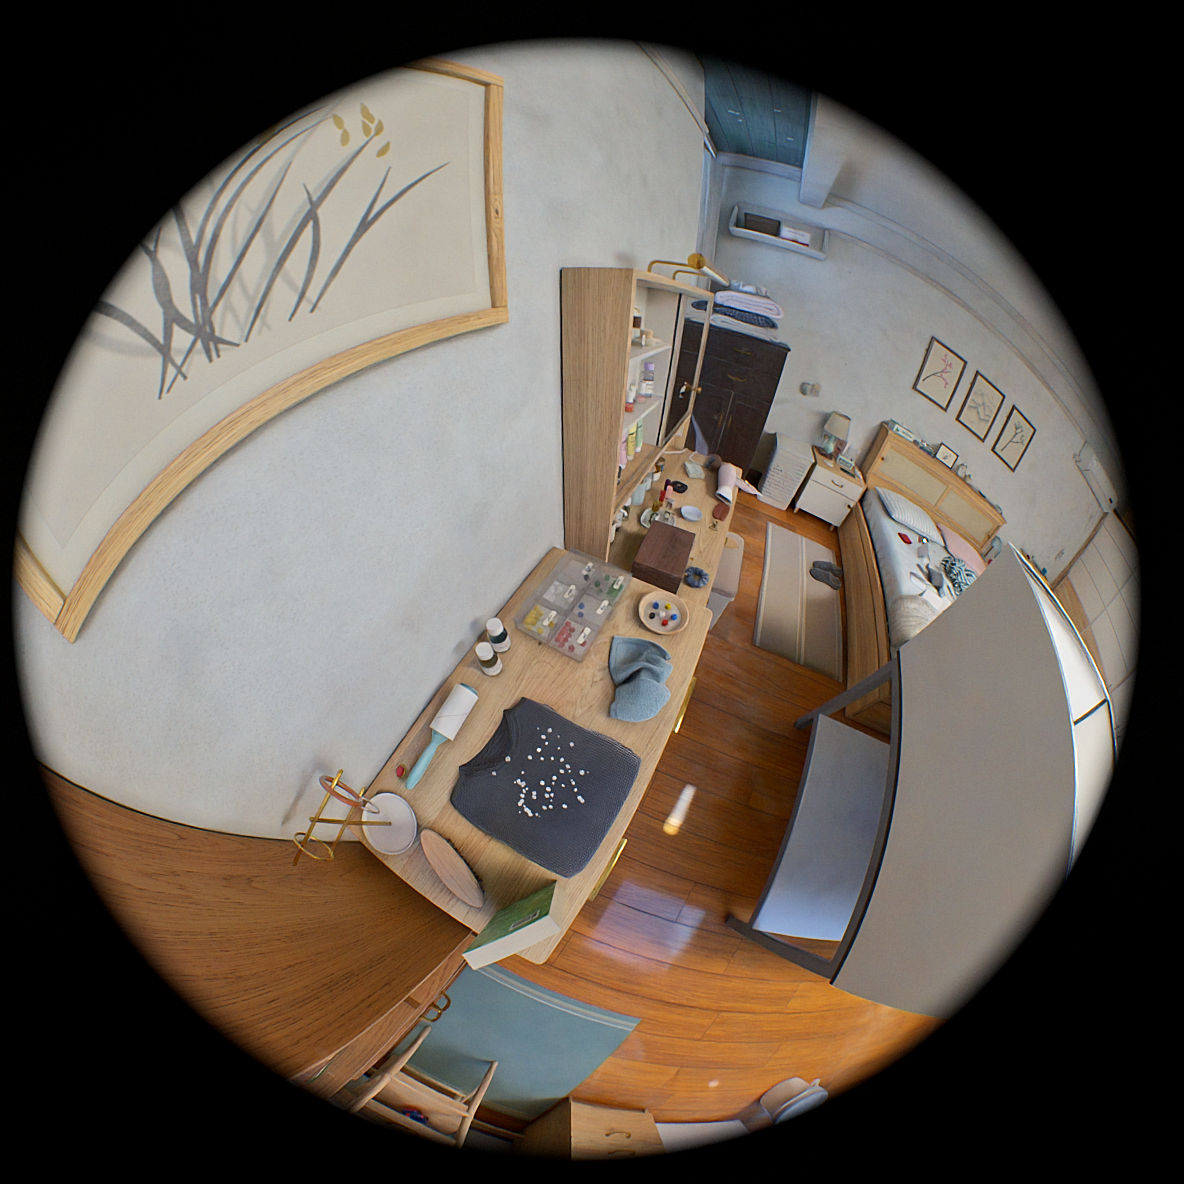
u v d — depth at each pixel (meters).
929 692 0.557
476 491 0.512
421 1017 0.286
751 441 2.159
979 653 0.398
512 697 0.631
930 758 0.448
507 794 0.489
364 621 0.396
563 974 0.729
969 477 1.295
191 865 0.094
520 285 0.346
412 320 0.245
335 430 0.251
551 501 0.775
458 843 0.455
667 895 0.950
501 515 0.610
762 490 2.526
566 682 0.653
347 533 0.322
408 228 0.158
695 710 1.455
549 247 0.332
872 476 1.885
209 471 0.146
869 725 1.274
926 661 0.616
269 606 0.252
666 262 0.494
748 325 1.531
